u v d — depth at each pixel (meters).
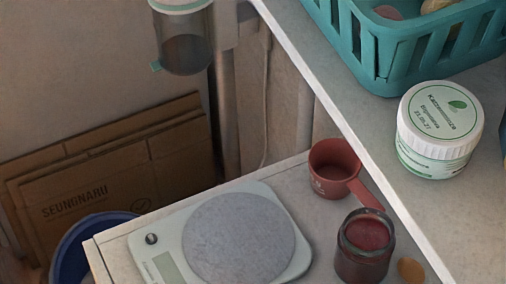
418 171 0.605
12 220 1.792
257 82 1.526
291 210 1.089
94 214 1.729
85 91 1.636
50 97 1.604
